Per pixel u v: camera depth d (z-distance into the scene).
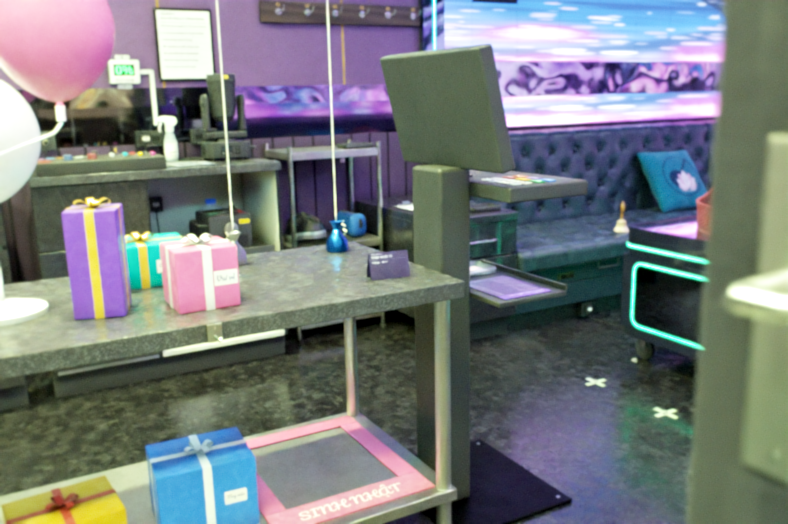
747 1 0.465
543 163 4.417
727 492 0.524
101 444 2.613
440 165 2.040
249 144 3.389
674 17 4.946
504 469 2.350
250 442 2.146
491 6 4.240
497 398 2.928
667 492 2.217
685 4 4.974
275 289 1.718
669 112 5.082
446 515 1.886
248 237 3.297
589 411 2.789
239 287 1.743
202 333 1.466
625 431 2.619
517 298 1.986
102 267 1.498
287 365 3.342
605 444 2.526
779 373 0.476
